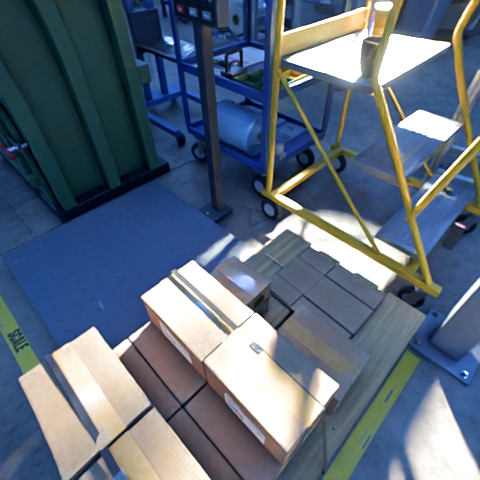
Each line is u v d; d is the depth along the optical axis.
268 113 1.313
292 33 1.072
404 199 1.010
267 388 0.629
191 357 0.734
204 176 1.842
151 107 2.468
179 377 0.769
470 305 0.929
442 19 3.388
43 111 1.318
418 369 1.073
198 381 0.762
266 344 0.691
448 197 1.328
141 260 1.314
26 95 1.254
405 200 1.010
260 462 0.651
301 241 1.316
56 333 1.090
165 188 1.651
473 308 0.928
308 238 1.496
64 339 1.075
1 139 1.474
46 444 0.931
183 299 0.780
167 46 2.024
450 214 1.254
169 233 1.423
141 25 1.965
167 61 3.205
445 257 1.416
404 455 0.908
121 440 0.575
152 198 1.594
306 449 0.812
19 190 1.748
